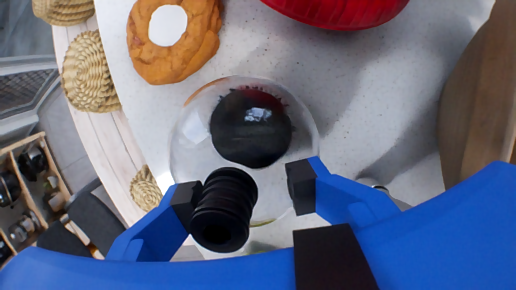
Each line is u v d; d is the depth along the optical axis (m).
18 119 0.857
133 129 0.183
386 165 0.185
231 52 0.155
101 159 0.352
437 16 0.124
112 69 0.161
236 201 0.060
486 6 0.097
